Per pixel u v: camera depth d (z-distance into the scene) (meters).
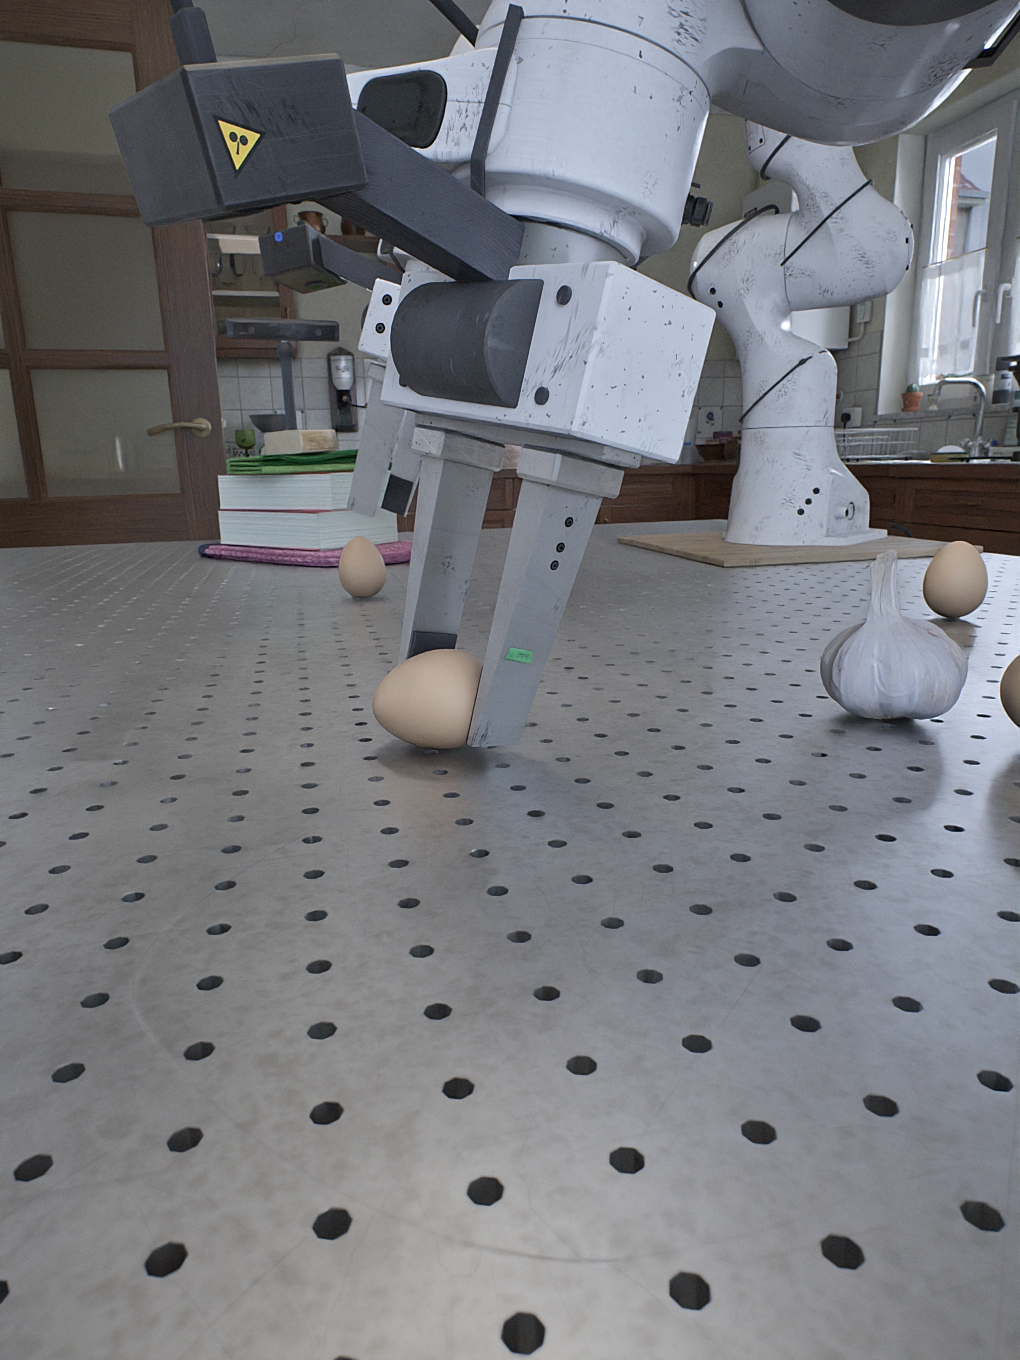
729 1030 0.183
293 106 0.229
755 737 0.373
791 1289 0.126
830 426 1.079
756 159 0.982
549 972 0.206
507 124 0.289
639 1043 0.180
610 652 0.543
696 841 0.274
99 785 0.334
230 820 0.302
